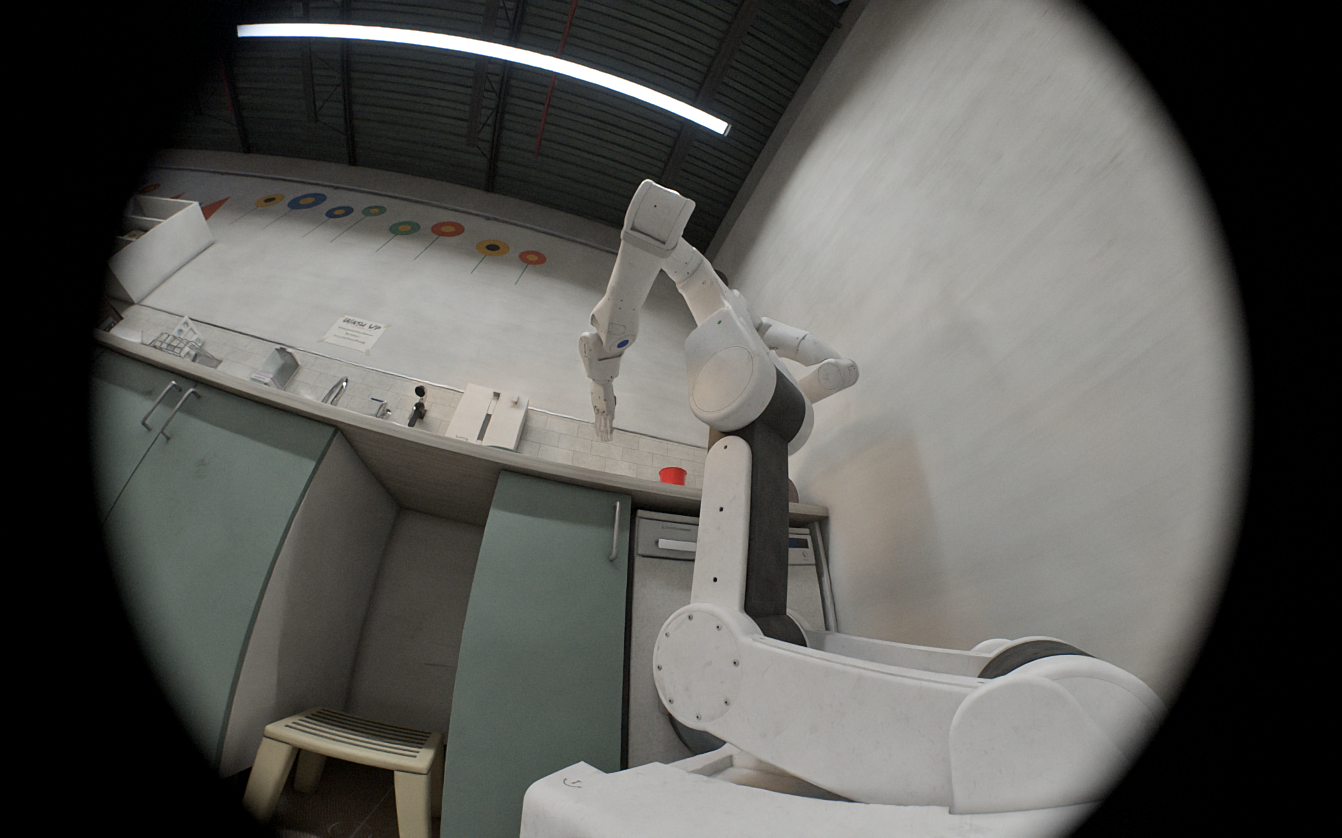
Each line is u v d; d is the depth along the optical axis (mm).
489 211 2490
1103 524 333
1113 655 244
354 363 1212
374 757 335
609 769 449
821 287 1316
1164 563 220
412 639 809
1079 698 101
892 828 112
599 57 1878
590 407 1652
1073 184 406
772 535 454
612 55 1851
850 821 132
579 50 1819
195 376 423
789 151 1809
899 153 947
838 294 1206
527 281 2007
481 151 2166
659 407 1835
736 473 476
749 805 178
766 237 1897
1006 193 574
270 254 1252
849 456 1004
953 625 545
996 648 259
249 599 332
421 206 2054
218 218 1148
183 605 247
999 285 606
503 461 709
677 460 1669
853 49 1238
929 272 817
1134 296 314
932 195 811
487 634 523
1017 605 437
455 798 322
